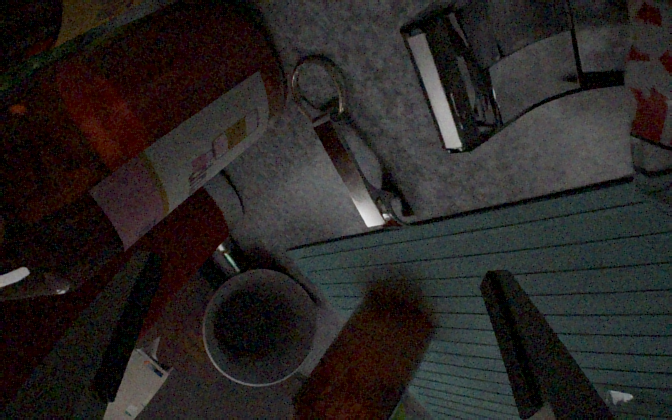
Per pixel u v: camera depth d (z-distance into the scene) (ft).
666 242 0.338
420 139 0.443
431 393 0.906
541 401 0.215
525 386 0.224
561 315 0.484
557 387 0.216
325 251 0.735
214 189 0.753
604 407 0.206
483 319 0.591
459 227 0.490
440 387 0.853
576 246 0.402
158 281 0.284
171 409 1.384
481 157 0.413
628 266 0.379
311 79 0.477
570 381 0.219
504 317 0.259
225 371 0.839
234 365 0.924
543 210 0.401
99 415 0.213
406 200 0.525
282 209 0.739
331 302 0.880
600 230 0.375
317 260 0.779
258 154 0.658
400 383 1.000
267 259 0.950
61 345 0.216
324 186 0.611
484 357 0.663
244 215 0.856
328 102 0.487
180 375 1.463
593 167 0.346
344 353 1.090
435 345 0.734
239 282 0.929
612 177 0.341
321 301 0.932
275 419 1.541
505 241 0.460
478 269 0.522
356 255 0.679
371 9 0.370
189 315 1.147
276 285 0.984
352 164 0.482
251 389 1.554
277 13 0.437
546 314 0.502
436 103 0.226
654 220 0.332
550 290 0.469
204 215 0.737
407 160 0.476
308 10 0.412
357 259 0.686
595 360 0.503
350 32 0.401
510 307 0.264
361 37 0.398
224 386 1.505
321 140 0.496
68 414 0.185
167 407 1.384
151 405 1.384
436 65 0.211
